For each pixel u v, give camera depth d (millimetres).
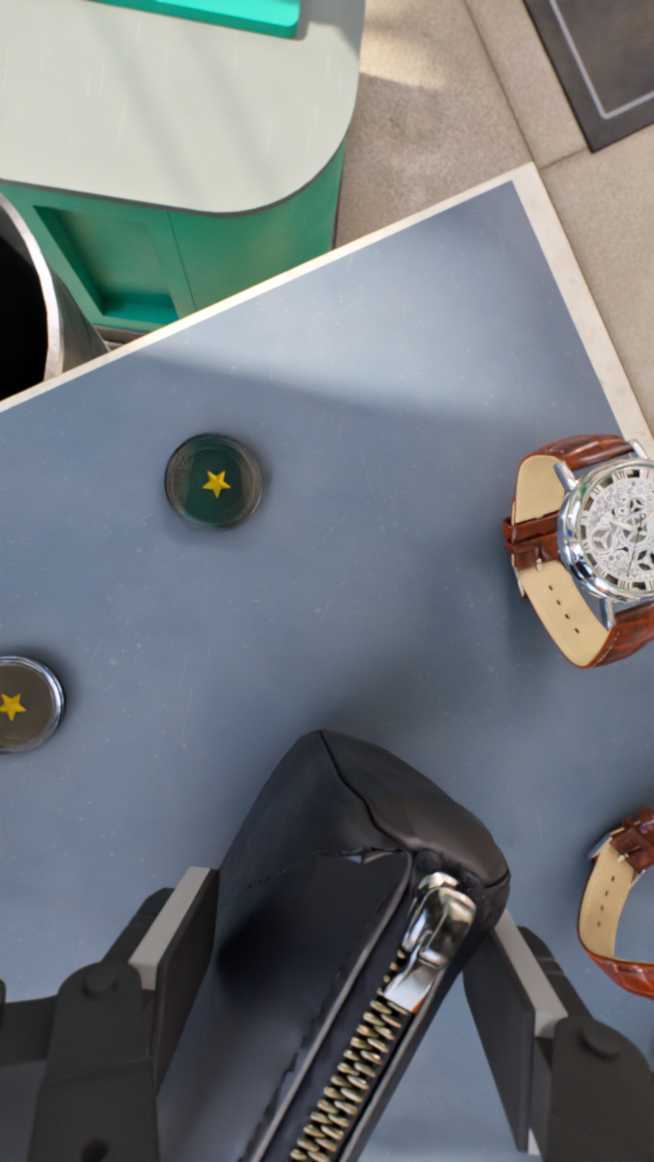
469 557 191
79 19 417
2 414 176
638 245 768
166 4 414
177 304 585
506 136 747
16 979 183
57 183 420
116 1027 69
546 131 752
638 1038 203
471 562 191
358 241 185
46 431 178
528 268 189
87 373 178
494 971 94
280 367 183
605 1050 69
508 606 193
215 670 185
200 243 476
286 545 186
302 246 526
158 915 97
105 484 180
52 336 250
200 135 428
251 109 430
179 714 185
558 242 190
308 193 458
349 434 186
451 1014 197
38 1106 52
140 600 182
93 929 185
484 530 191
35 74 416
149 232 468
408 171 738
